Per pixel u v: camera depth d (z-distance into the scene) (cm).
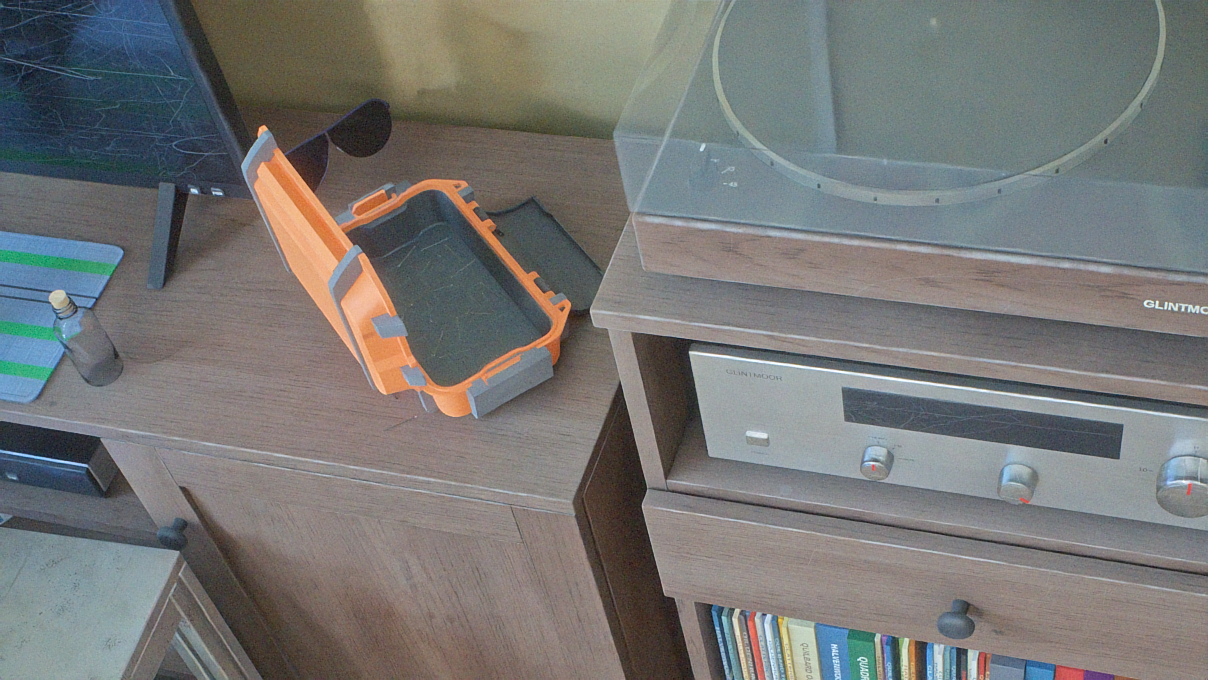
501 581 158.8
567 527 146.1
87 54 151.7
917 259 110.3
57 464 175.5
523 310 154.0
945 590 136.8
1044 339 113.0
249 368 156.8
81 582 161.8
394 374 141.1
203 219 168.8
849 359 117.0
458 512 149.4
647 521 141.5
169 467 158.3
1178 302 106.6
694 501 139.2
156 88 152.7
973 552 132.3
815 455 134.0
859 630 154.8
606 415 147.1
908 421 127.0
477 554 156.0
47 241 170.2
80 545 164.3
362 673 185.1
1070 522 131.1
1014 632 138.8
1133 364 110.7
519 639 167.4
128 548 163.1
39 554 164.5
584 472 144.2
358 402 152.4
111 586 160.9
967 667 154.5
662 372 133.6
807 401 128.7
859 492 135.7
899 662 160.7
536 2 164.1
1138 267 105.8
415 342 154.3
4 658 158.3
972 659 151.3
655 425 134.3
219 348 158.8
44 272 167.8
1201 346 110.7
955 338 114.3
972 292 111.3
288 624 180.4
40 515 179.8
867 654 155.7
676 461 140.3
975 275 109.9
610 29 164.2
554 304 149.0
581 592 154.6
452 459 147.1
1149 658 136.1
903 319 115.9
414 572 162.5
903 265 111.2
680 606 155.4
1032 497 130.2
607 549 153.5
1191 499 121.2
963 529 132.8
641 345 127.6
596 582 152.7
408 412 150.8
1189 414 117.8
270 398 154.4
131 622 158.3
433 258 159.8
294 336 158.1
